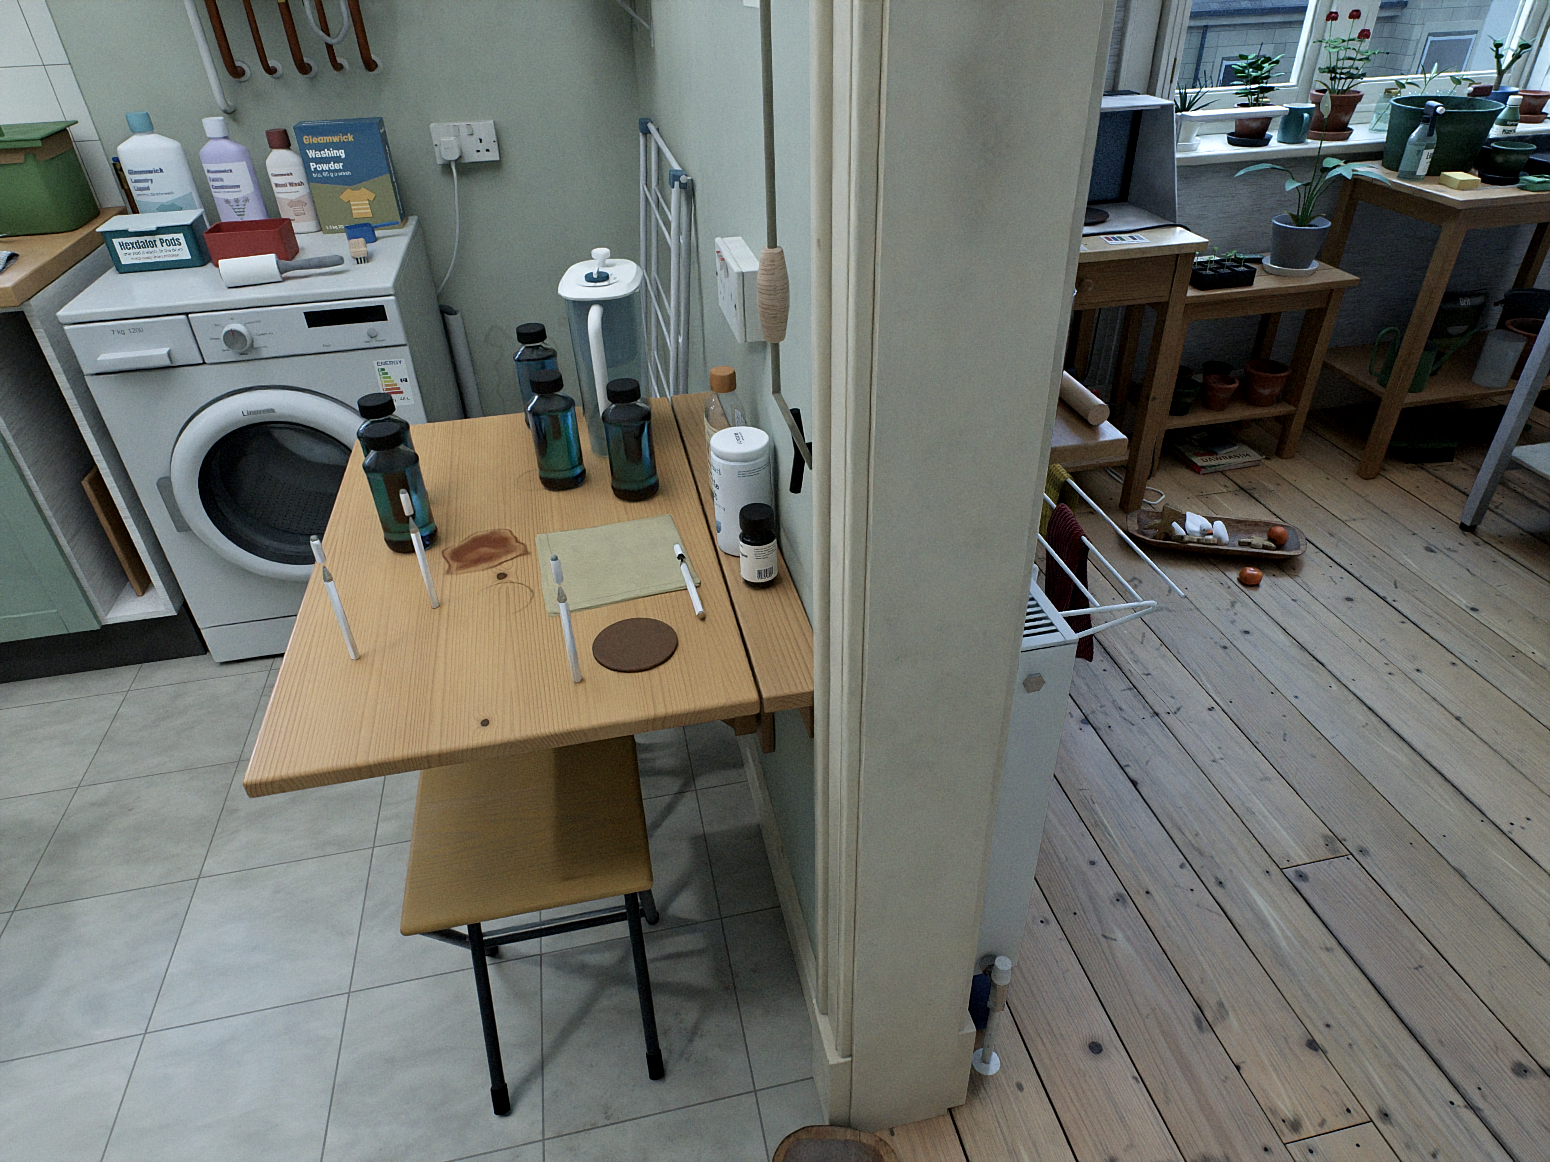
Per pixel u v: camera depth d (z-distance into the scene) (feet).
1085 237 7.712
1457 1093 4.554
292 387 6.415
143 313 5.949
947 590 2.778
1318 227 8.557
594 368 4.322
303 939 5.406
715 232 4.646
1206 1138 4.415
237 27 6.863
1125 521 8.888
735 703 3.282
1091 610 4.021
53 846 6.006
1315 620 7.588
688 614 3.697
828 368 2.582
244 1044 4.903
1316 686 6.950
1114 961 5.170
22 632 6.927
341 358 6.355
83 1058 4.862
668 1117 4.551
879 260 2.203
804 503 3.457
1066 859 5.734
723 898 5.564
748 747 6.126
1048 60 2.039
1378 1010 4.904
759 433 3.864
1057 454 3.140
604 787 4.291
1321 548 8.435
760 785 5.802
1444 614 7.612
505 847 4.025
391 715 3.264
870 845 3.331
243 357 6.209
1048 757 3.783
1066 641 3.462
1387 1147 4.366
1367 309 10.238
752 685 3.345
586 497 4.474
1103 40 2.072
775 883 5.602
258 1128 4.556
